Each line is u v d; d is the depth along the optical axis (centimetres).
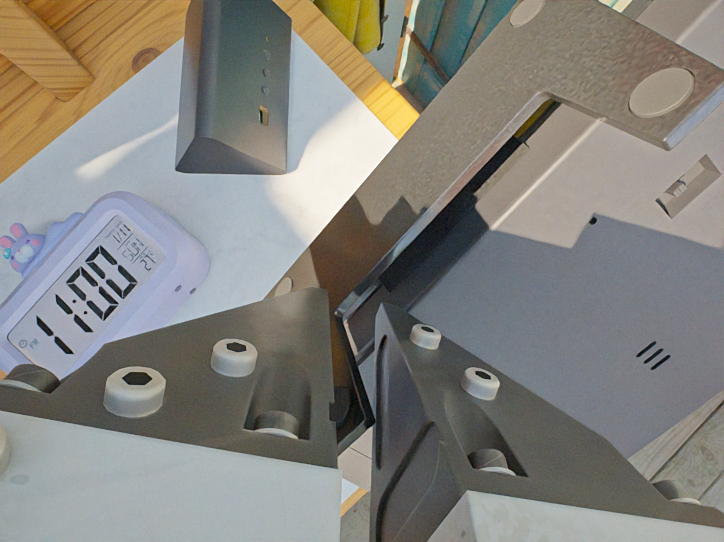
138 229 27.7
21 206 32.0
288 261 32.1
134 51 33.7
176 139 32.9
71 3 32.6
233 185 32.6
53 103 33.0
